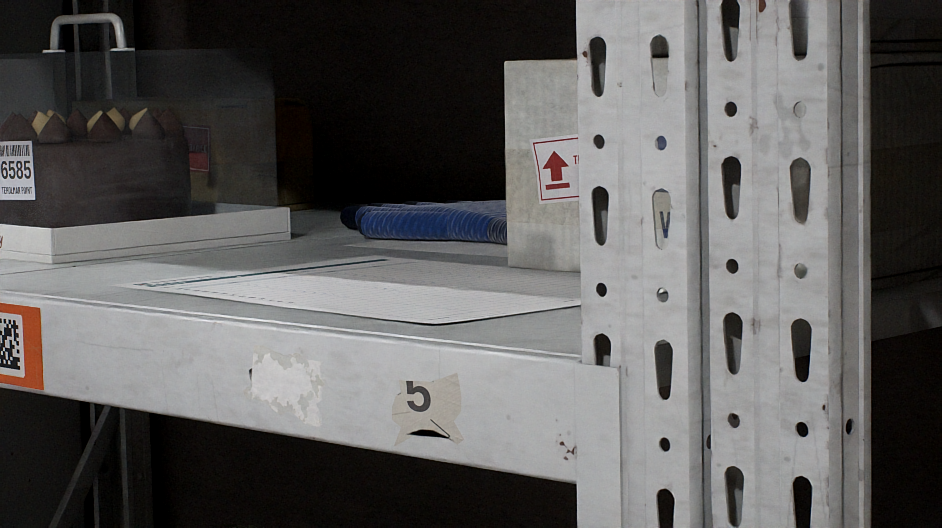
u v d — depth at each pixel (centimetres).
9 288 125.1
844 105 82.3
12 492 210.8
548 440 93.0
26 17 208.8
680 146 86.4
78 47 208.5
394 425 99.7
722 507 86.6
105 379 115.4
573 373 91.6
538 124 127.2
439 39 181.1
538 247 128.2
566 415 92.1
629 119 88.3
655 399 88.5
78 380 117.1
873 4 118.4
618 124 88.6
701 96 87.0
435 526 187.1
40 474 213.2
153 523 212.3
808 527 159.1
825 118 81.4
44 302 118.7
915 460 152.0
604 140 89.1
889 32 119.7
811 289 82.5
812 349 82.8
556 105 126.2
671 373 96.6
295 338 104.1
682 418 87.6
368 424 101.0
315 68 192.4
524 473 94.2
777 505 84.8
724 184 86.2
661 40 126.2
